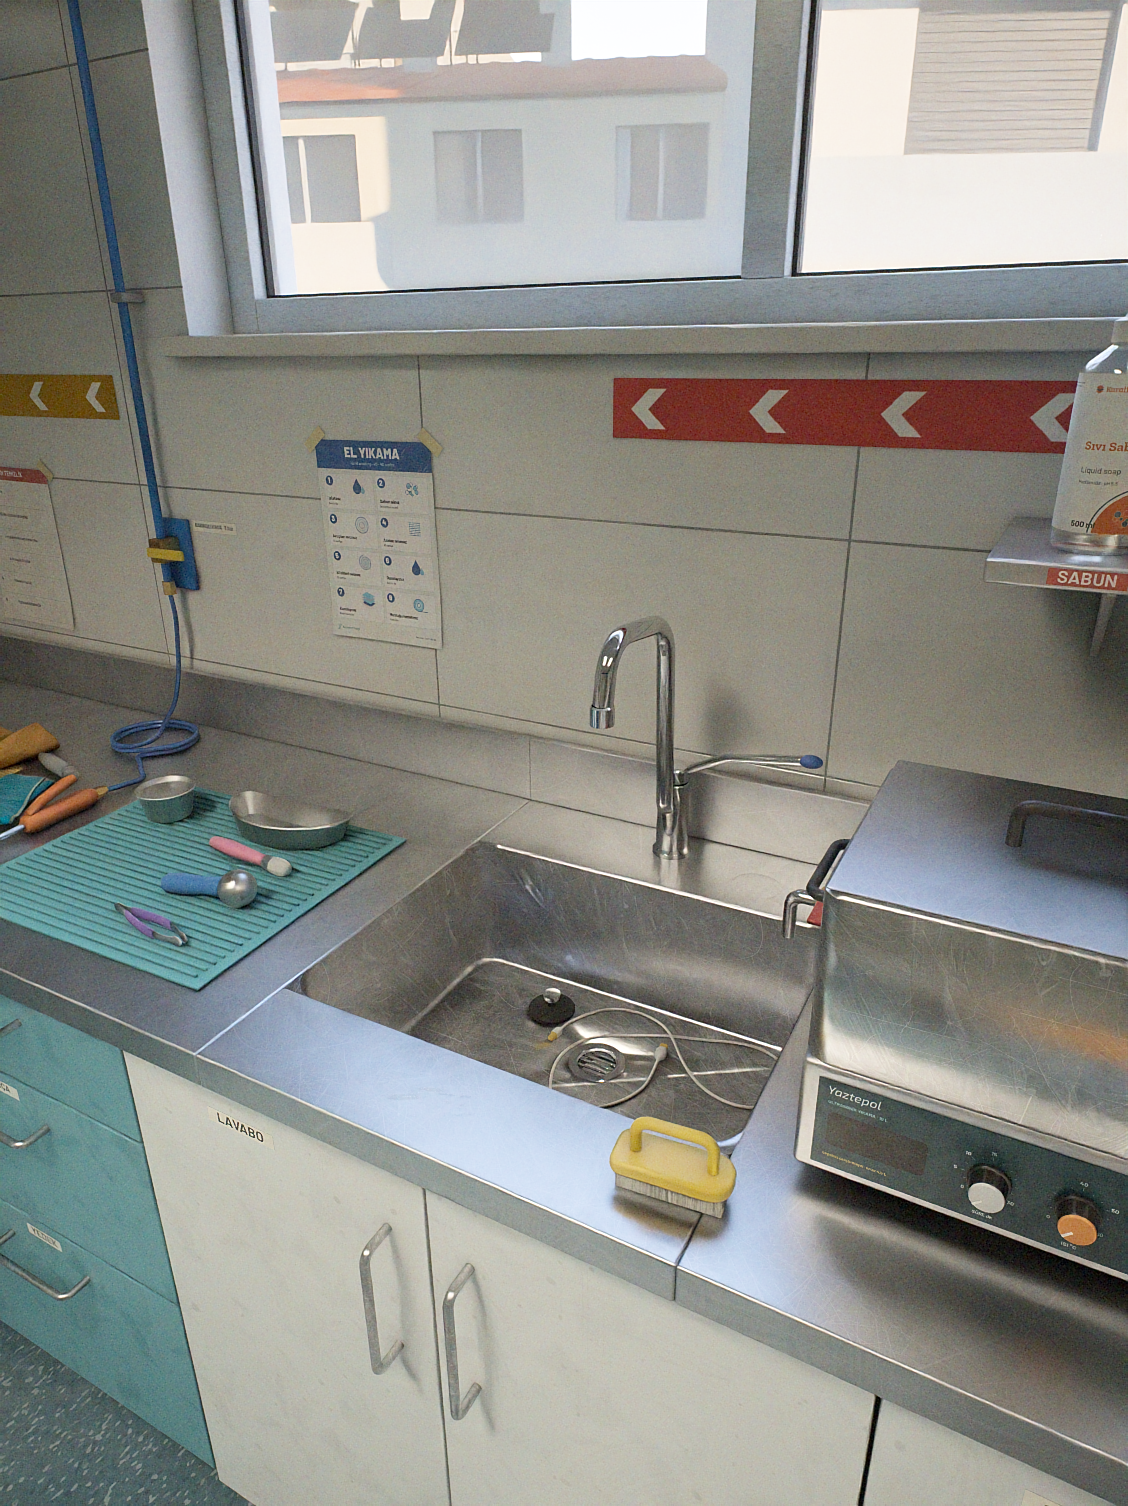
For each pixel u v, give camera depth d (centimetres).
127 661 180.9
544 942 135.0
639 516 124.1
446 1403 97.7
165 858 128.9
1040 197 103.9
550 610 135.1
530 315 131.5
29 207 156.0
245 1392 119.0
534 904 133.5
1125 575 78.7
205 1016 99.2
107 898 119.4
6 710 184.9
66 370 164.6
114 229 145.4
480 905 136.6
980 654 110.0
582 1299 81.7
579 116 123.5
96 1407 152.1
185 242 145.9
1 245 161.9
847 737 120.9
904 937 67.3
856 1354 66.2
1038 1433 61.1
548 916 133.0
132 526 170.0
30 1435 148.2
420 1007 128.5
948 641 111.2
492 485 132.8
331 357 138.2
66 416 168.2
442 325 138.3
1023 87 101.4
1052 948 62.8
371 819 140.6
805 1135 77.3
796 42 106.2
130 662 180.6
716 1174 75.8
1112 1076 63.6
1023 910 66.2
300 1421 114.6
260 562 158.3
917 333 99.6
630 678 132.7
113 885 122.4
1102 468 80.5
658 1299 77.2
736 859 128.8
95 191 148.4
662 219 123.0
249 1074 91.2
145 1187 113.1
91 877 124.2
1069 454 82.9
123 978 105.3
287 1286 105.0
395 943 120.7
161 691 179.2
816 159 112.6
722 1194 74.6
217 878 117.7
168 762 160.8
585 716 138.3
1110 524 81.6
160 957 108.3
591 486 125.8
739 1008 122.9
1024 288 103.9
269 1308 108.7
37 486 178.2
